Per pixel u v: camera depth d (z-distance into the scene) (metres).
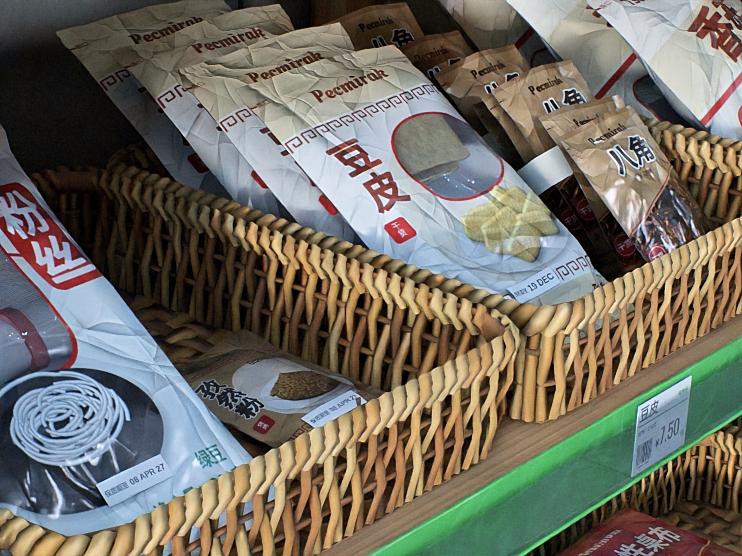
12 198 0.939
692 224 1.192
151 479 0.861
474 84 1.235
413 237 1.070
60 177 1.141
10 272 0.901
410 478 0.939
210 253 1.092
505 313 0.977
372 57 1.185
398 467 0.898
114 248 1.148
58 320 0.897
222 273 1.092
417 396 0.882
